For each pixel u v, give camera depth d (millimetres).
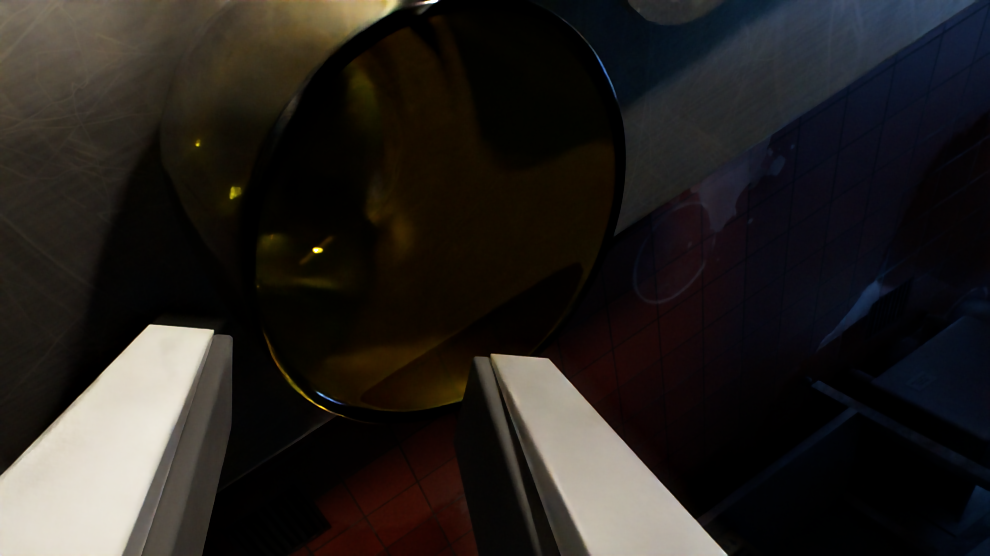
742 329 1967
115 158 162
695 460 2249
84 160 159
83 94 152
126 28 149
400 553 1749
